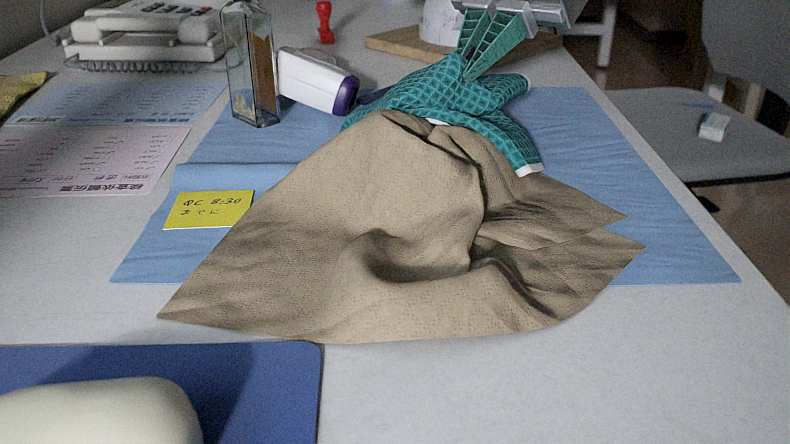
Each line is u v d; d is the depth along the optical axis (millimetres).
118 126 683
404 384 346
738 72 1533
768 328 383
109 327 389
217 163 574
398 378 350
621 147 622
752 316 393
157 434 270
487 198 509
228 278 431
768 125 1521
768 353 364
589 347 371
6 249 468
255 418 322
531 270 435
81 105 741
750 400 332
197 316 396
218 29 926
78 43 900
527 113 704
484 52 540
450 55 545
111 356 362
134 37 925
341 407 332
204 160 601
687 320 391
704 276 430
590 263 443
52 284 429
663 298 411
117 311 403
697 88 2867
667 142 1331
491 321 370
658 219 498
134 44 889
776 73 1381
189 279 430
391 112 488
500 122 557
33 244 474
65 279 434
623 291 418
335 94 670
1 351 365
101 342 377
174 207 518
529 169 506
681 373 351
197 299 411
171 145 633
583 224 488
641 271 436
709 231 484
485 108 552
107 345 370
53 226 497
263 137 649
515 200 521
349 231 482
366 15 1148
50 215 513
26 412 275
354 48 950
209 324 390
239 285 424
